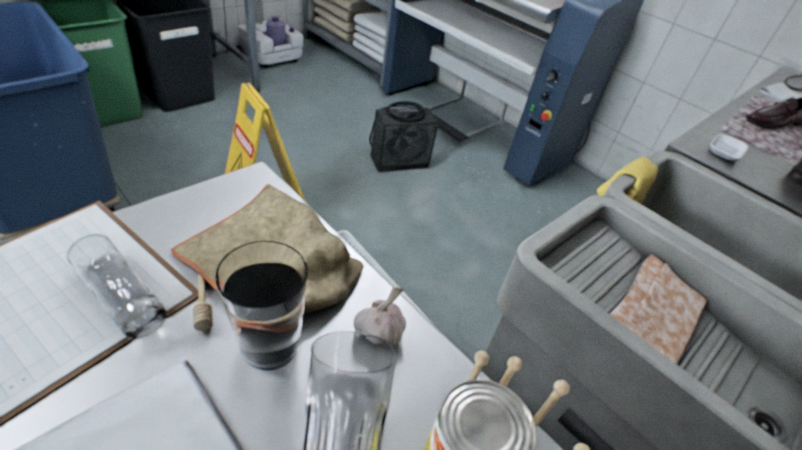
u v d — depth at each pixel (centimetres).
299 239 57.0
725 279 92.2
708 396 71.0
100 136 174.0
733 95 213.2
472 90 327.1
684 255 96.6
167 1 267.2
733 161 127.3
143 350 47.8
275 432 43.5
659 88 235.9
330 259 55.0
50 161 165.6
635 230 102.7
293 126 278.1
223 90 298.9
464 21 269.1
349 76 335.9
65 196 177.3
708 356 89.0
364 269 59.8
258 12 330.0
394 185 248.2
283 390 46.6
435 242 220.0
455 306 193.3
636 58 238.5
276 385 46.9
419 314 55.7
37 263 53.5
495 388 38.5
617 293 94.1
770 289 90.8
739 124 145.5
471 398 37.6
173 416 42.1
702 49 215.4
